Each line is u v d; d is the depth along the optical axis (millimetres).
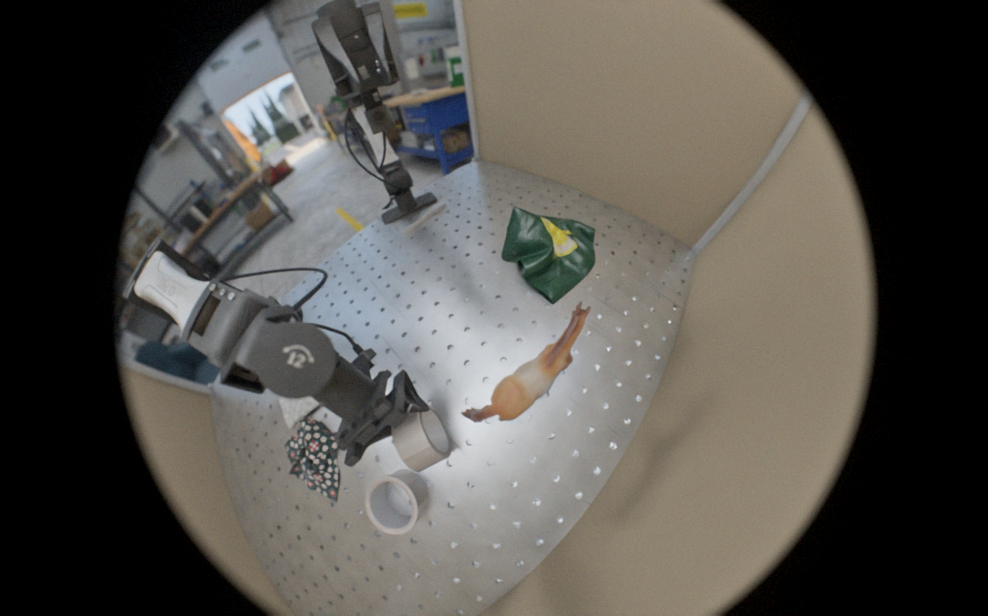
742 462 91
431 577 187
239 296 115
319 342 121
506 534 225
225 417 311
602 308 399
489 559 205
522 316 405
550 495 251
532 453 285
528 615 112
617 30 205
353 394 177
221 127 2188
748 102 149
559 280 429
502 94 500
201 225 1161
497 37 345
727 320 219
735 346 180
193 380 623
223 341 100
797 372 81
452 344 387
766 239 182
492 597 168
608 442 280
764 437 85
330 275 517
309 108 3972
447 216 590
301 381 107
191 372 625
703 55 145
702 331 272
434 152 2097
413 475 268
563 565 164
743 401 128
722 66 136
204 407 298
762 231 196
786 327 110
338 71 124
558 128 495
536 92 440
